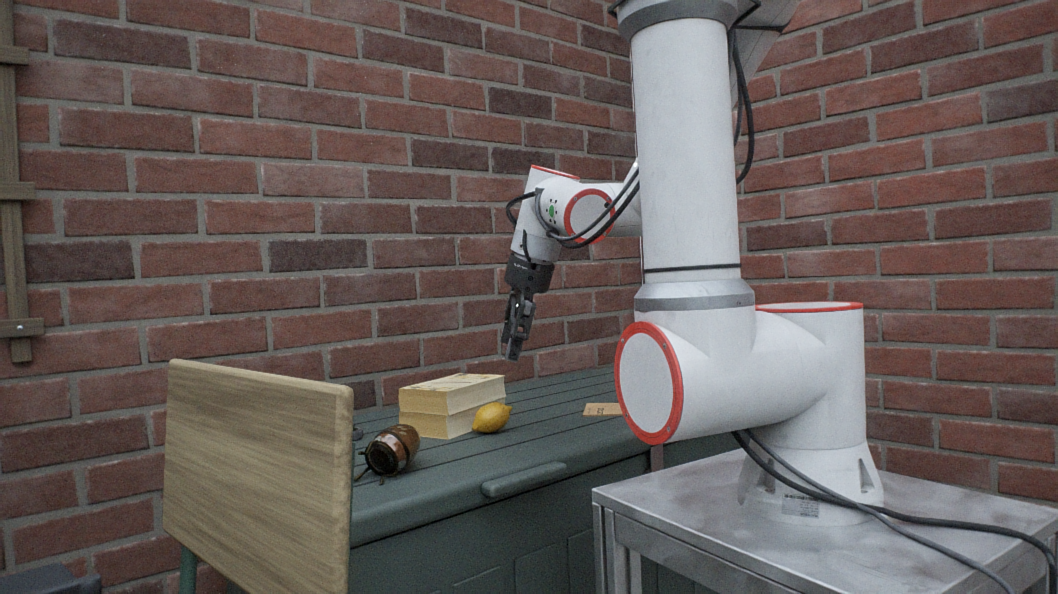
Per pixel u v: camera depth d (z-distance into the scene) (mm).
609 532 756
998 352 1276
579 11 1813
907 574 516
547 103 1734
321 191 1330
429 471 920
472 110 1578
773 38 719
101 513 1073
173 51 1149
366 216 1395
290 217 1289
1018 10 1203
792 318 641
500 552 913
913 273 1390
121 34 1093
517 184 1665
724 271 597
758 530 627
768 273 1655
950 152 1319
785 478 628
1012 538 562
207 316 1190
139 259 1117
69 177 1046
